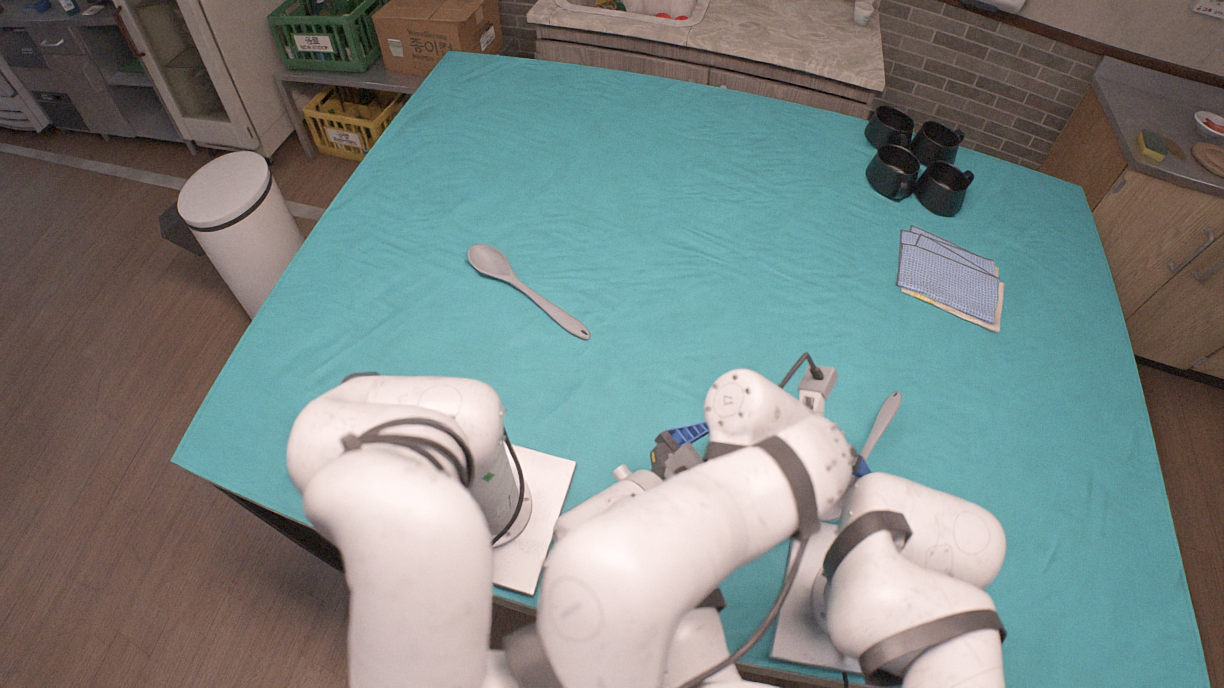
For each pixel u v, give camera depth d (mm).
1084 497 800
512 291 1082
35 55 2430
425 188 1242
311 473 481
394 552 293
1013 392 920
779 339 1004
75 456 1811
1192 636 661
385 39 2042
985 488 830
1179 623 673
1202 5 1224
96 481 1758
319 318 1067
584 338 1012
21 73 2582
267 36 2261
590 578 322
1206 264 1378
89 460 1803
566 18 1646
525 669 334
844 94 1565
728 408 586
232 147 2550
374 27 2138
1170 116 1374
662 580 327
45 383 1991
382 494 302
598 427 931
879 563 448
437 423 494
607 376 979
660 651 332
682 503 391
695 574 352
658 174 1237
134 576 1578
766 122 1329
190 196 1632
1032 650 682
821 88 1580
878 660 406
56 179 2753
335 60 2151
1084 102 1554
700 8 1659
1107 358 942
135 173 2679
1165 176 1240
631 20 1628
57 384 1987
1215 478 1559
